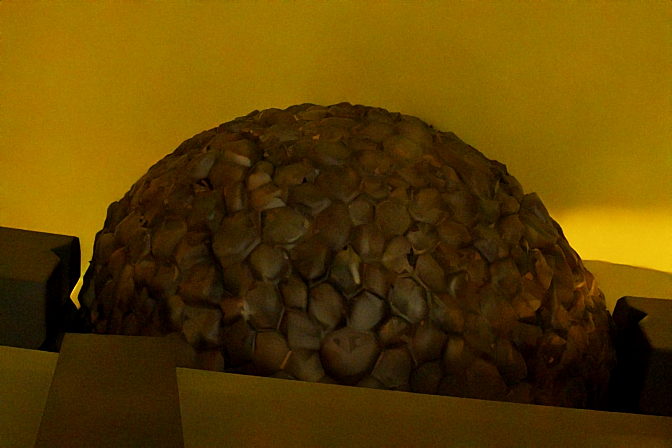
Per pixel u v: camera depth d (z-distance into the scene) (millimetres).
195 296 115
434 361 114
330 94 156
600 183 153
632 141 149
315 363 112
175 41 157
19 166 174
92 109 166
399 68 151
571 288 129
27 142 171
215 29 155
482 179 129
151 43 158
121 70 161
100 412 71
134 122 165
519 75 148
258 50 155
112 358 84
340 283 114
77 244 136
